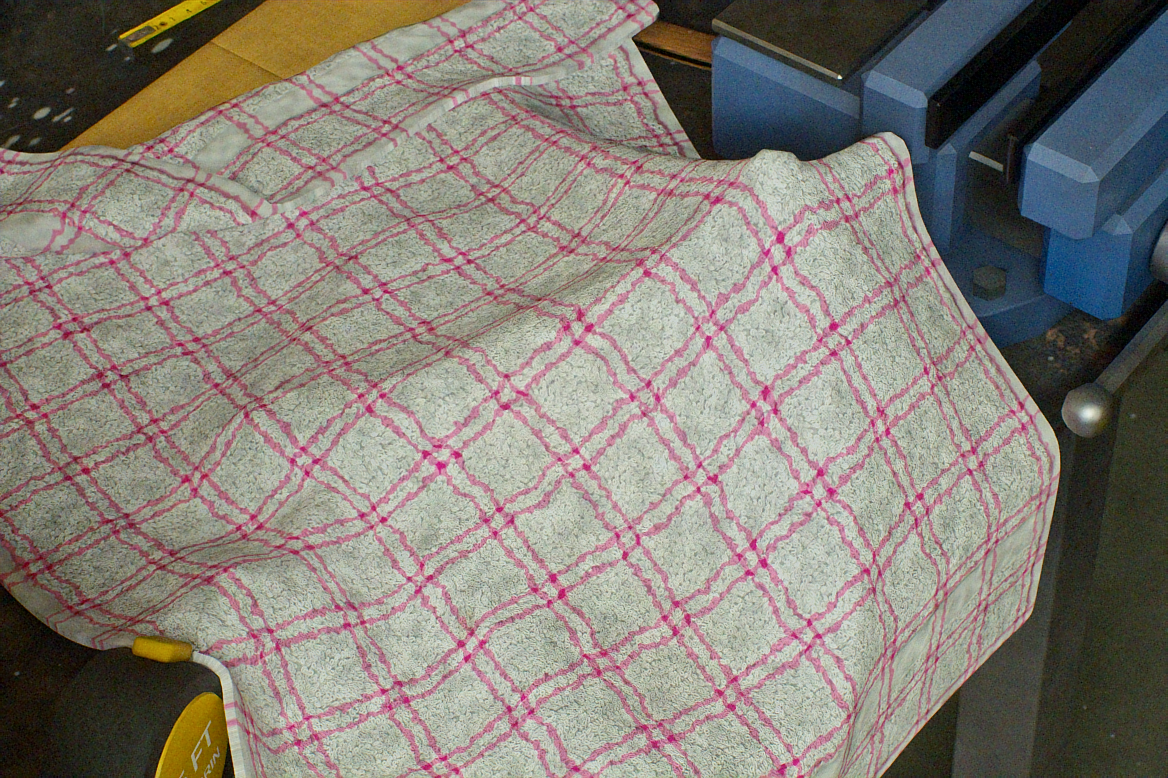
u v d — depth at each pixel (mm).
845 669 967
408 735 959
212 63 1254
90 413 1080
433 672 978
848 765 1005
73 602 999
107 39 1279
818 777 962
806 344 981
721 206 990
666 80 1237
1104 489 1303
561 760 934
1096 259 1030
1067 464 1241
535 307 1028
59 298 1136
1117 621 2122
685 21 1269
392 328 1071
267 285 1131
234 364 1091
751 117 1118
